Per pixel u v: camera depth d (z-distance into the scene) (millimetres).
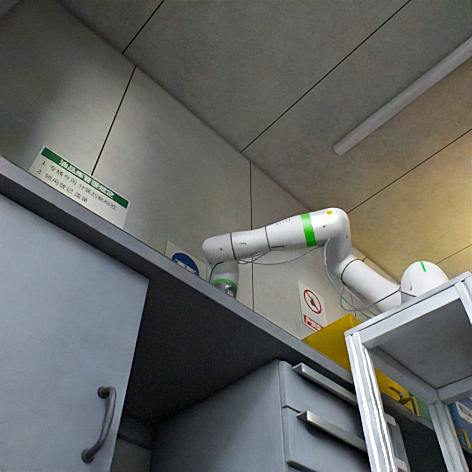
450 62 2748
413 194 3480
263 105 3011
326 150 3232
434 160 3277
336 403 1241
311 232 1637
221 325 1108
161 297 1041
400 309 1151
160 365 1228
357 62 2818
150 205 2187
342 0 2588
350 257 1731
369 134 3145
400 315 1144
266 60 2816
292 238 1649
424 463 2186
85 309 835
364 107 3013
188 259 2161
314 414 1088
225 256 1697
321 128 3118
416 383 1313
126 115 2469
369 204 3550
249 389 1213
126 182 2155
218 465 1154
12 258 788
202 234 2363
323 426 1088
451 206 3552
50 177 1829
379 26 2678
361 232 3745
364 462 1186
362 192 3473
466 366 1311
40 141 1905
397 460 1236
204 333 1131
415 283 1344
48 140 1942
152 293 1032
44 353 736
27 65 2114
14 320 731
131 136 2394
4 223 815
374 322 1187
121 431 1369
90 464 693
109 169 2119
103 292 884
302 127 3114
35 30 2306
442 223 3667
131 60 2831
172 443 1340
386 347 1258
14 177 833
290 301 2624
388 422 1381
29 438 653
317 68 2845
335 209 1655
